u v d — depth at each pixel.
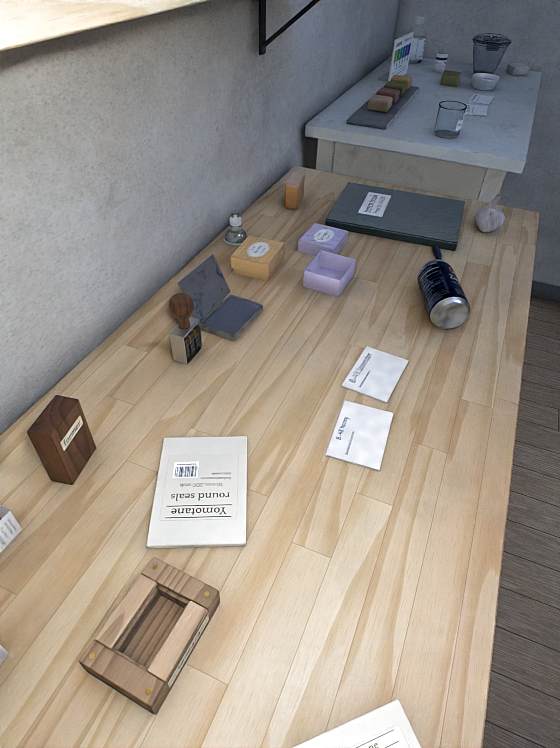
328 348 0.738
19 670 0.422
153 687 0.391
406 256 0.938
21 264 0.575
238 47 0.869
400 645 0.445
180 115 0.772
